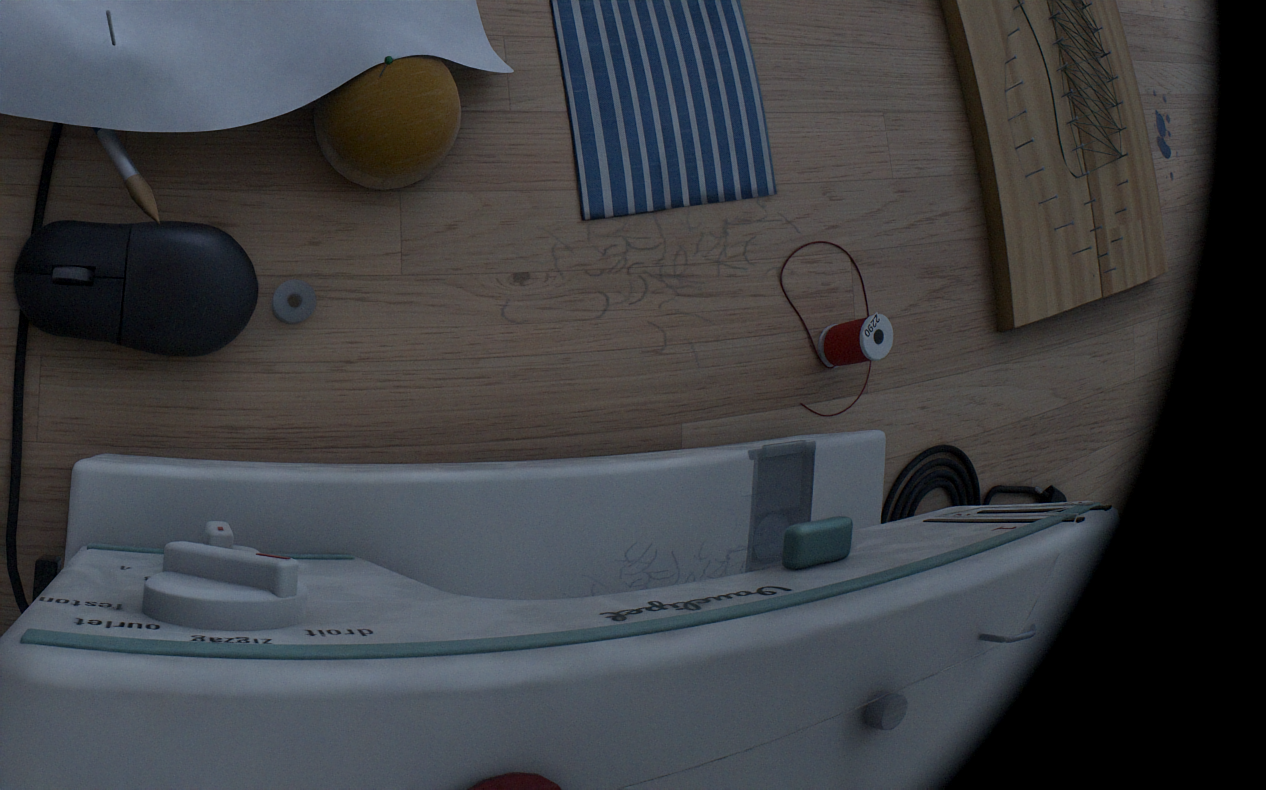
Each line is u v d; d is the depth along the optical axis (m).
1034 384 0.389
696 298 0.440
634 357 0.433
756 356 0.425
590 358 0.436
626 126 0.473
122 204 0.480
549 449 0.422
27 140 0.494
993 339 0.405
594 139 0.472
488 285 0.453
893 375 0.410
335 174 0.478
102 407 0.447
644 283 0.446
